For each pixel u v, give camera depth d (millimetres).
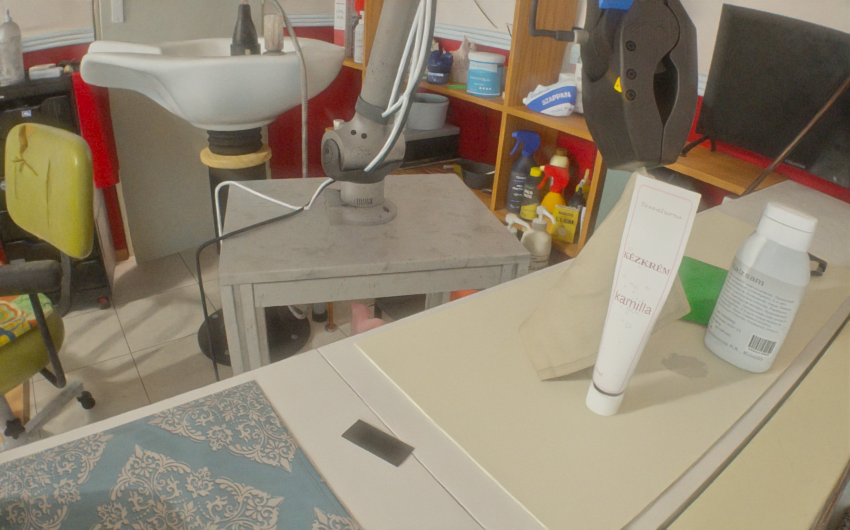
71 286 1169
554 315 463
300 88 1247
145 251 2129
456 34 1976
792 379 490
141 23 1747
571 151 1716
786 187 1091
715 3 1207
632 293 386
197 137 2100
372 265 689
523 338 495
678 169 1158
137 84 1206
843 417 409
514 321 549
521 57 1475
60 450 351
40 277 807
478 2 1856
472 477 374
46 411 1239
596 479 373
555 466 383
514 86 1509
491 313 559
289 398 432
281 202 832
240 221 775
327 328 1844
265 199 854
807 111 1016
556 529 334
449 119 2157
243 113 1250
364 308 1406
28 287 804
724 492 341
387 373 464
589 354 451
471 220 833
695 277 626
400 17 623
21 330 925
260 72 1162
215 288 2027
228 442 382
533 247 1438
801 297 444
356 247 726
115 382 1515
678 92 364
